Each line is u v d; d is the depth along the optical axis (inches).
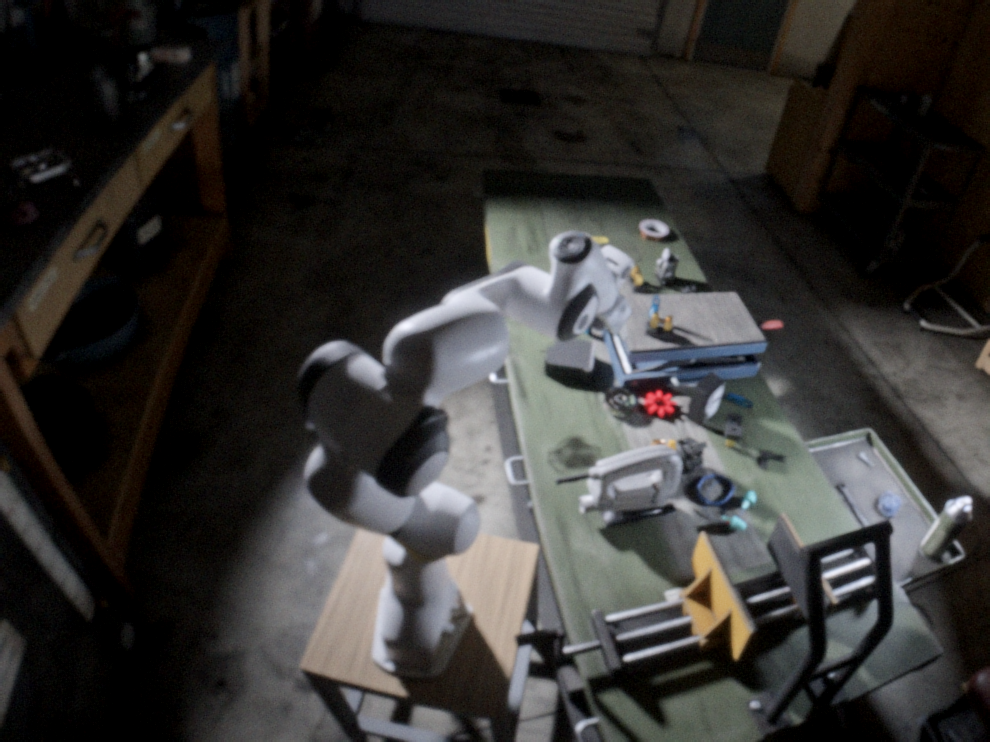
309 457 55.97
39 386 33.62
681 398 62.37
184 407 51.18
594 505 45.25
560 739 44.10
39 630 19.53
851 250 153.84
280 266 76.99
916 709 59.02
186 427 49.52
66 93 38.43
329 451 22.95
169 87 47.79
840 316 126.64
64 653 21.21
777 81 268.40
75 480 32.09
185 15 69.54
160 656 30.87
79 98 38.98
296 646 39.13
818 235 154.73
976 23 153.71
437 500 31.44
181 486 44.14
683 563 45.79
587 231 82.33
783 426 64.24
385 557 31.90
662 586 43.27
